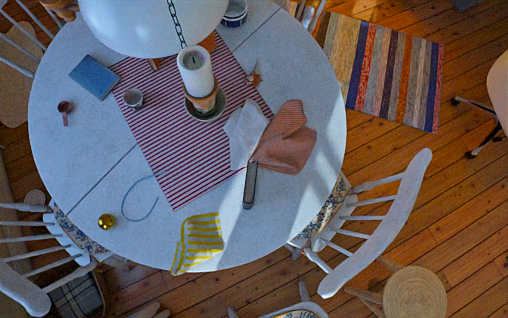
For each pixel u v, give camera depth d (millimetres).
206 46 1205
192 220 1071
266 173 1138
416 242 1817
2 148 1887
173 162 1135
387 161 1949
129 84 1214
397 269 1444
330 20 2218
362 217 1182
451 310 1714
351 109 2037
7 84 2000
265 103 1209
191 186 1114
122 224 1071
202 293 1705
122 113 1182
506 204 1897
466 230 1844
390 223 966
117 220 1074
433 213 1867
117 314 1656
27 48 2079
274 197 1115
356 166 1933
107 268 1721
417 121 2025
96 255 1323
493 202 1898
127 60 1243
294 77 1247
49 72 1221
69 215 1071
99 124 1167
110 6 483
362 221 1842
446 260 1792
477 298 1735
